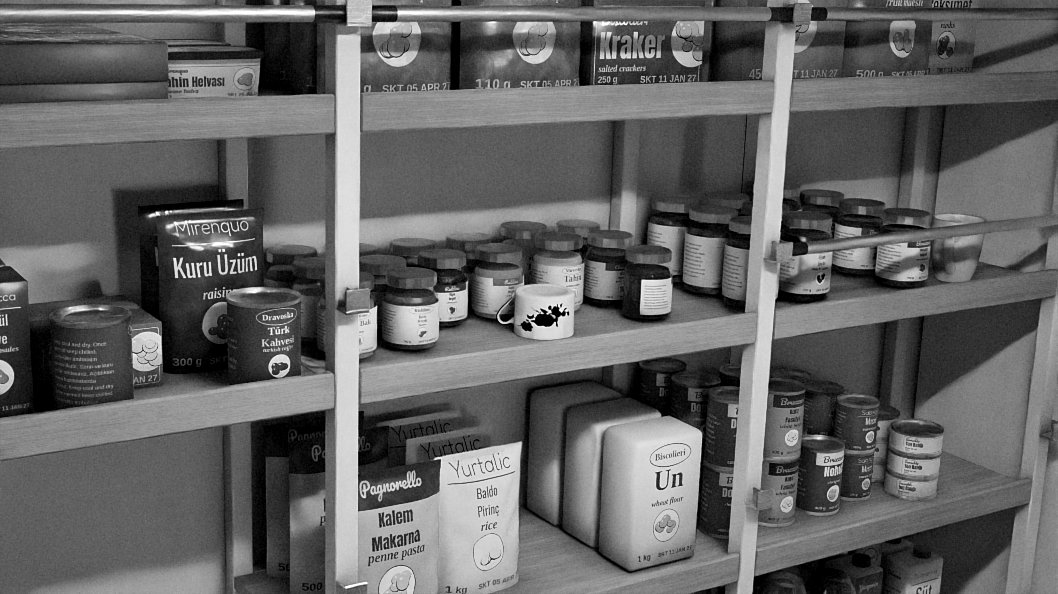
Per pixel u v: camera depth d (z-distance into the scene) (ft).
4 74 4.784
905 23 7.198
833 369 8.696
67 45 4.869
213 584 6.765
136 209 6.170
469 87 6.045
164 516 6.555
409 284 6.024
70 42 4.928
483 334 6.441
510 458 6.617
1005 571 8.664
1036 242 8.232
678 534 6.952
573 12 5.653
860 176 8.459
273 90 6.121
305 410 5.476
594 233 6.976
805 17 6.274
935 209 8.827
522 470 7.597
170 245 5.632
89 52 4.912
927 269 7.560
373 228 6.805
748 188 8.012
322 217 6.650
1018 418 8.466
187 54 5.422
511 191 7.175
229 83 5.545
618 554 6.899
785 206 7.398
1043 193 8.159
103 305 5.297
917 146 8.509
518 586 6.687
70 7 4.631
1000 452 8.602
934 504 7.627
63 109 4.746
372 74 5.717
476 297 6.647
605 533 6.976
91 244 6.099
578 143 7.328
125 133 4.874
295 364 5.525
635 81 6.505
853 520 7.590
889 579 8.474
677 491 6.887
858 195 8.485
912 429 7.932
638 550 6.840
